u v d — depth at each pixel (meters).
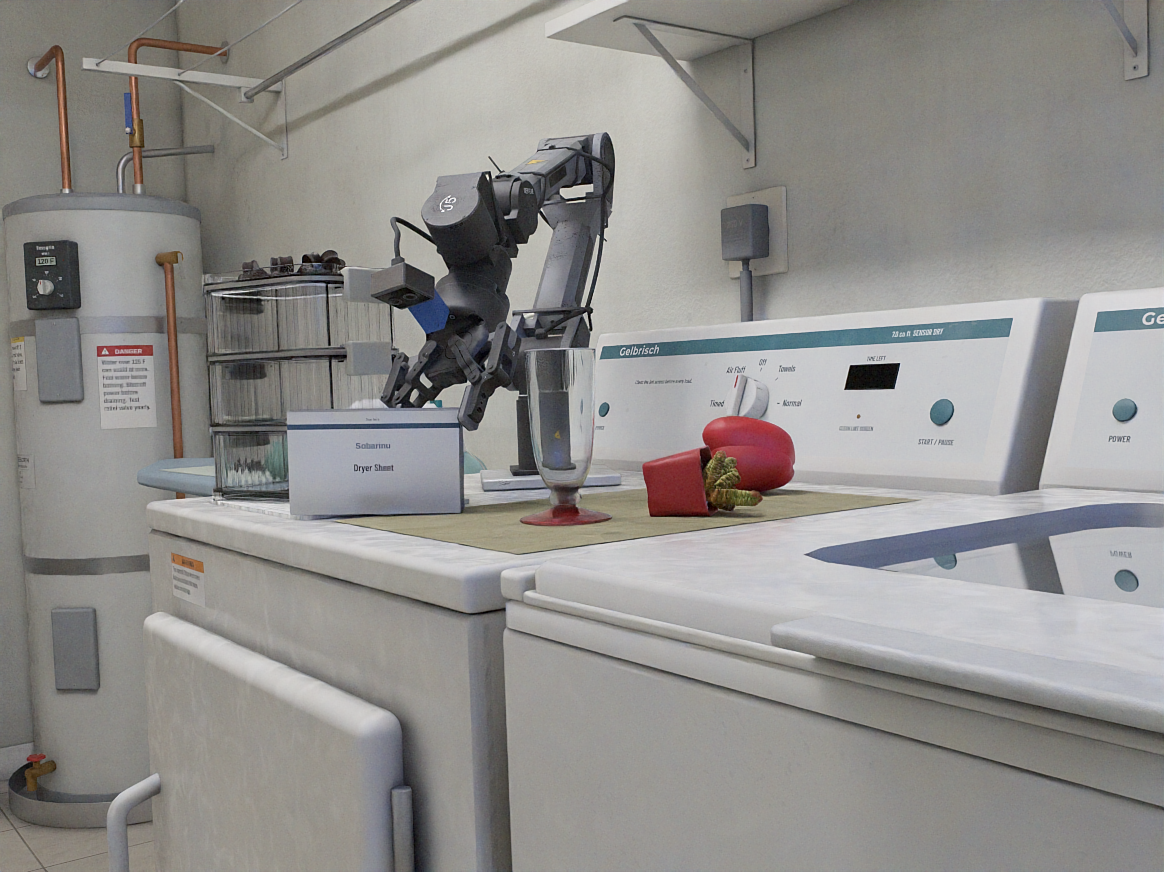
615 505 1.091
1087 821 0.417
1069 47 1.255
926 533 0.769
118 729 2.936
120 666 2.931
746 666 0.552
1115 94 1.217
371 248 2.579
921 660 0.442
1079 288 1.261
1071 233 1.265
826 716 0.516
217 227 3.332
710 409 1.419
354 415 1.060
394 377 1.148
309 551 0.948
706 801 0.580
